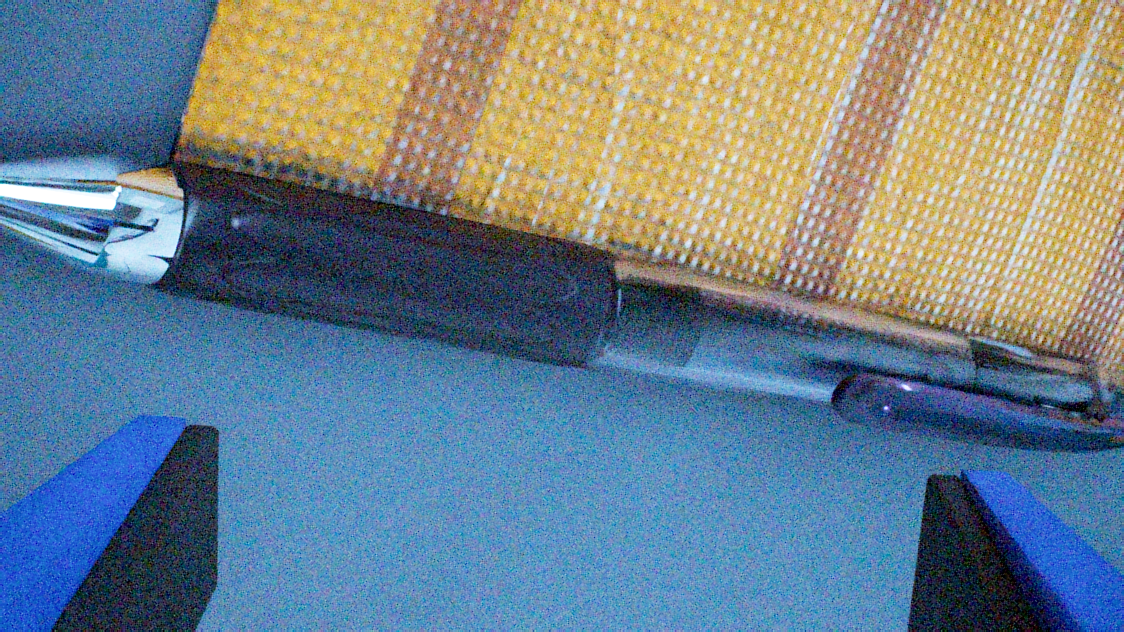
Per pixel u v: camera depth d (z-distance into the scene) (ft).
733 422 0.606
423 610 0.589
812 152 0.553
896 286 0.599
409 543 0.571
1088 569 0.290
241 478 0.528
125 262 0.438
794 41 0.528
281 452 0.529
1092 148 0.609
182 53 0.450
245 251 0.449
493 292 0.489
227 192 0.449
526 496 0.582
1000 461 0.683
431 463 0.557
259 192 0.455
